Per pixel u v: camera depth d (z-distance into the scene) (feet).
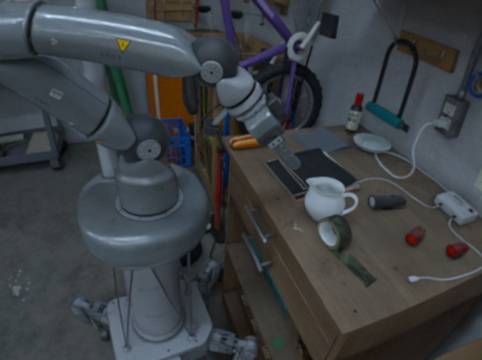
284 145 1.783
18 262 5.350
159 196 2.512
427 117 2.982
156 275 2.798
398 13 3.070
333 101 4.388
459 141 2.670
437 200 2.598
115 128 2.125
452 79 2.628
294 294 2.403
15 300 4.710
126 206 2.559
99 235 2.432
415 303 1.813
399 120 3.060
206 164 7.056
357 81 3.874
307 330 2.267
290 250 2.133
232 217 4.028
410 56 3.048
